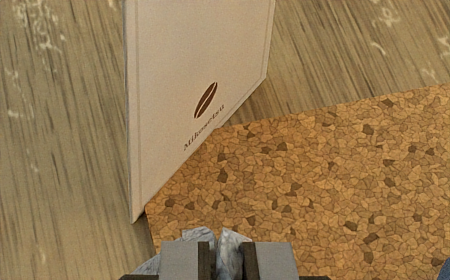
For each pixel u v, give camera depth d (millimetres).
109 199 377
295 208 370
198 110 367
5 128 395
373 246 362
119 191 379
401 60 418
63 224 370
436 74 414
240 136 389
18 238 366
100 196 377
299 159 383
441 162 383
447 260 335
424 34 426
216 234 364
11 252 363
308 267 356
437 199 374
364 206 371
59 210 373
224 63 365
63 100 403
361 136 390
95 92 406
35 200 376
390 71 414
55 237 367
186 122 363
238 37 363
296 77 412
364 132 391
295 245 361
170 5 304
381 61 417
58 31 424
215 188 375
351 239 363
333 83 410
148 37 303
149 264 178
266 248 147
